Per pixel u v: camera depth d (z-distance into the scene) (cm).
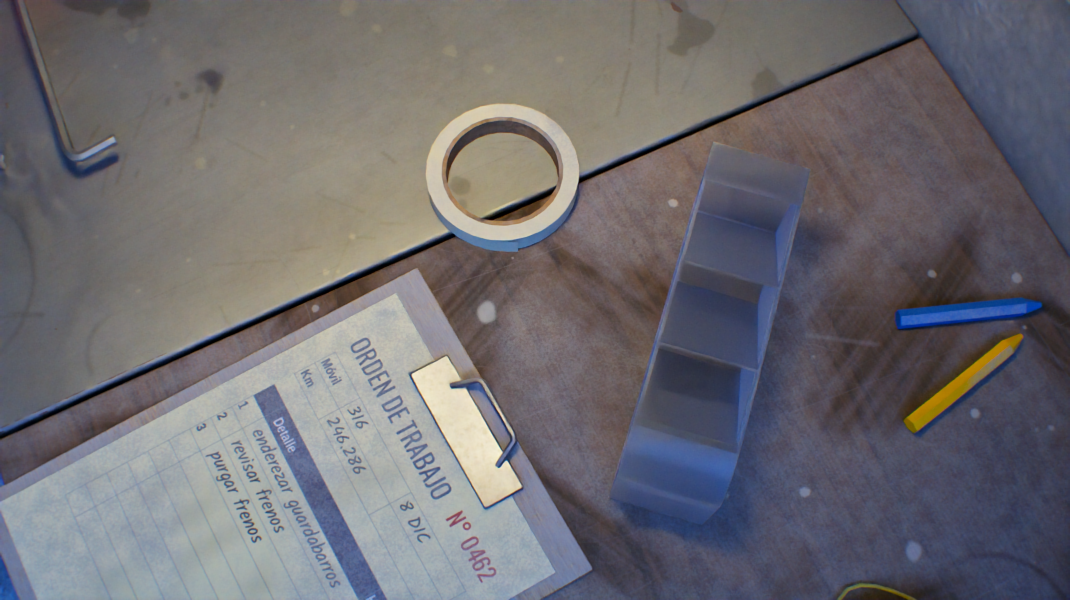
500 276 77.0
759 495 72.0
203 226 78.3
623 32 83.6
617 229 78.2
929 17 82.8
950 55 82.4
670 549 70.8
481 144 80.4
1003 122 79.6
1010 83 76.8
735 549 70.8
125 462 72.1
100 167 79.8
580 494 72.0
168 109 81.4
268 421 73.1
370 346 74.8
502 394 74.2
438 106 81.4
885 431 73.4
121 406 73.9
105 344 75.3
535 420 73.7
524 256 77.5
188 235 78.0
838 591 69.9
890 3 84.6
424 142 80.4
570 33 83.5
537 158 80.0
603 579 70.2
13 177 79.6
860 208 78.8
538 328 75.8
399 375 74.2
